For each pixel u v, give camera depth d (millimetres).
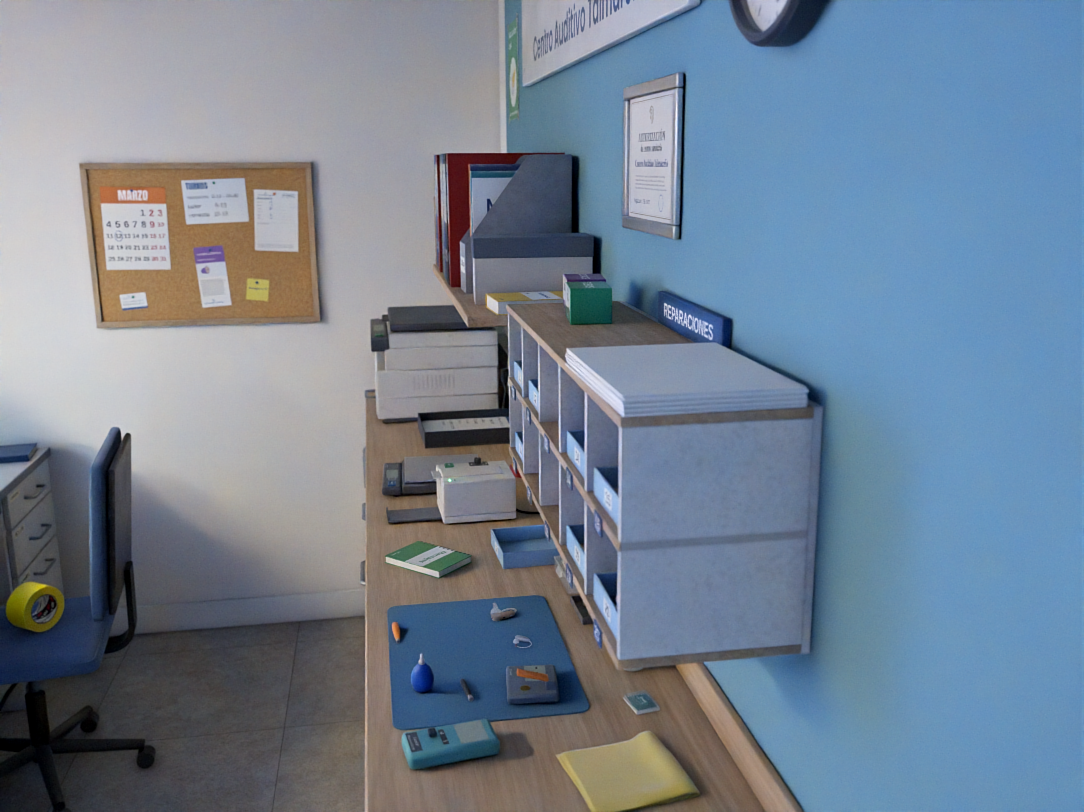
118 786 2925
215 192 3566
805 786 1226
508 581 2056
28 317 3567
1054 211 736
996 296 808
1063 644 747
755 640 1174
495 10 3604
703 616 1156
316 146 3603
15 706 3335
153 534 3808
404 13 3556
